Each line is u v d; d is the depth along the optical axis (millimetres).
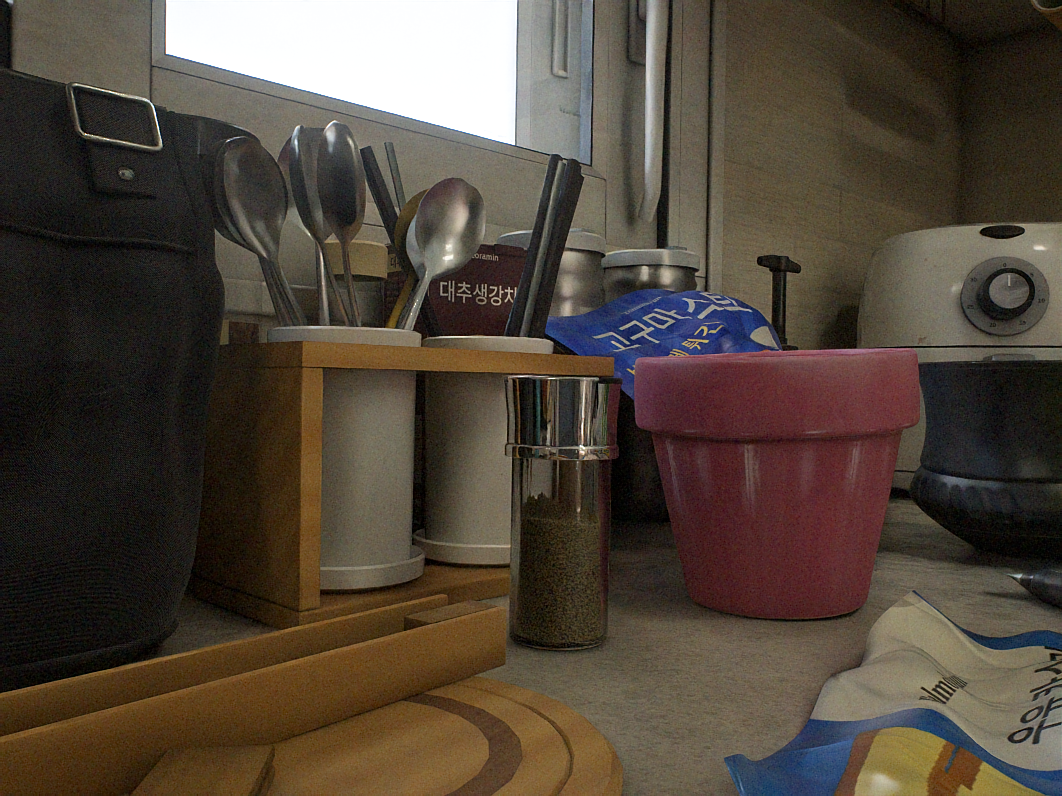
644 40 906
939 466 623
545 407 380
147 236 370
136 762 225
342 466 439
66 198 352
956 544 678
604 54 884
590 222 869
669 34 946
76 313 355
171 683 264
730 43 991
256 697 251
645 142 872
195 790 202
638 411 472
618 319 676
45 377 324
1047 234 909
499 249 650
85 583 330
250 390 431
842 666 371
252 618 429
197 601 465
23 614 317
